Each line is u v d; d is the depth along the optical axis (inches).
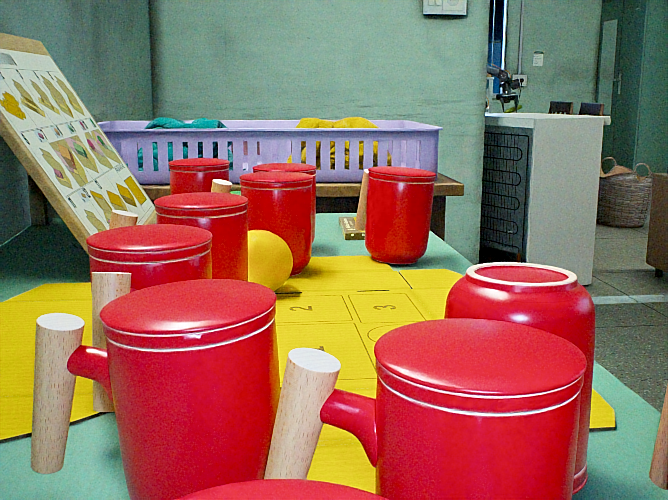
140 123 67.38
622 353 111.20
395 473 11.85
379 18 121.40
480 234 145.52
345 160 59.21
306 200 34.37
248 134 55.71
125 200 44.15
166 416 13.59
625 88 285.65
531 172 134.10
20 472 17.36
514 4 299.60
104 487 16.75
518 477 11.07
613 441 19.05
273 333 14.71
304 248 34.74
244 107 121.83
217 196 27.56
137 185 49.67
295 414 12.75
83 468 17.58
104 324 14.06
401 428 11.58
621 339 117.40
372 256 38.53
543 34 303.52
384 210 36.87
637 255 176.48
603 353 111.19
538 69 306.31
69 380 15.34
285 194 33.58
